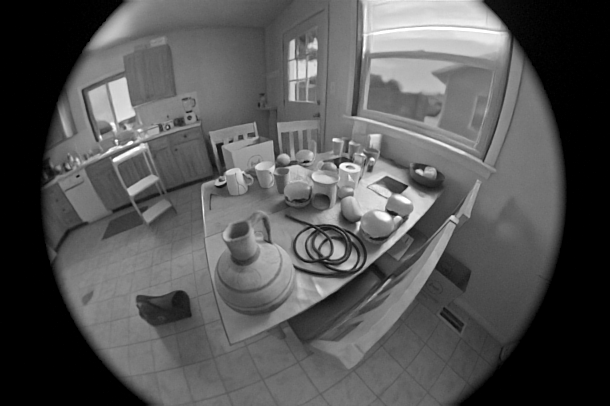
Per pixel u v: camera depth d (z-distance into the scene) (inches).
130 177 58.83
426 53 23.78
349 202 21.26
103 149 53.65
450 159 27.48
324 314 20.32
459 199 27.82
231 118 97.68
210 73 74.96
